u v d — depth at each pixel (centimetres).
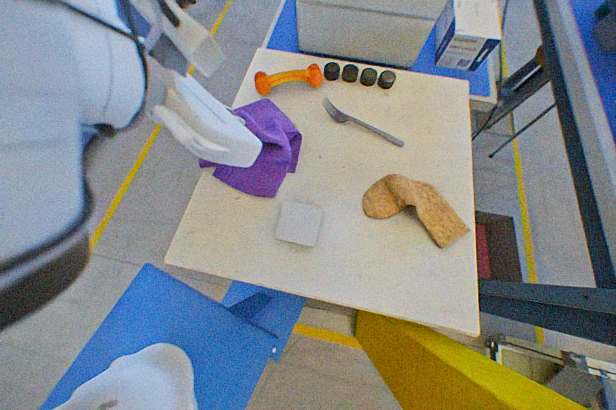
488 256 122.7
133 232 127.8
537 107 162.4
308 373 104.4
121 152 146.8
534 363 98.4
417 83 43.0
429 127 39.3
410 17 45.7
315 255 31.3
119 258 122.6
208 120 17.0
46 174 7.5
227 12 199.4
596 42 58.3
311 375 104.1
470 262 31.1
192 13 198.6
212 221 33.0
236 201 34.1
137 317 37.5
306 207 32.1
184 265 30.8
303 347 108.1
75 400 23.0
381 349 73.2
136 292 38.9
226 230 32.5
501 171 143.3
